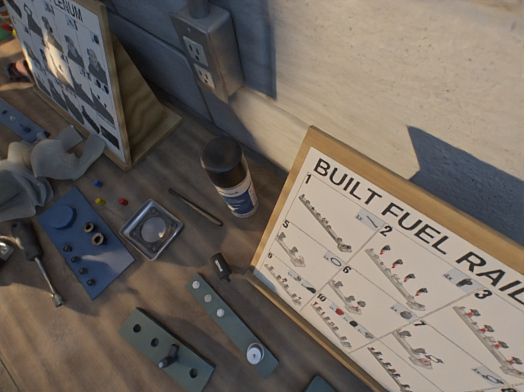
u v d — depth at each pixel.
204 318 0.469
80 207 0.575
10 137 0.678
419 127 0.246
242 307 0.470
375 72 0.231
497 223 0.275
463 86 0.192
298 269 0.383
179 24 0.296
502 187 0.237
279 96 0.359
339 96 0.284
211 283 0.491
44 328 0.488
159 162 0.606
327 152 0.260
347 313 0.362
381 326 0.333
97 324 0.482
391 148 0.293
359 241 0.288
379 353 0.361
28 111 0.709
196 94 0.561
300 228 0.337
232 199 0.430
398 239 0.257
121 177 0.600
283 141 0.458
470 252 0.221
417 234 0.243
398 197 0.237
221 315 0.452
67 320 0.489
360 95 0.263
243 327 0.444
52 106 0.684
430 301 0.269
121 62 0.475
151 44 0.513
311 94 0.312
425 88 0.212
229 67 0.339
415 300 0.280
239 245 0.514
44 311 0.500
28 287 0.521
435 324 0.279
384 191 0.242
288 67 0.301
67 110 0.661
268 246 0.402
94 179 0.605
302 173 0.292
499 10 0.150
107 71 0.446
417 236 0.244
